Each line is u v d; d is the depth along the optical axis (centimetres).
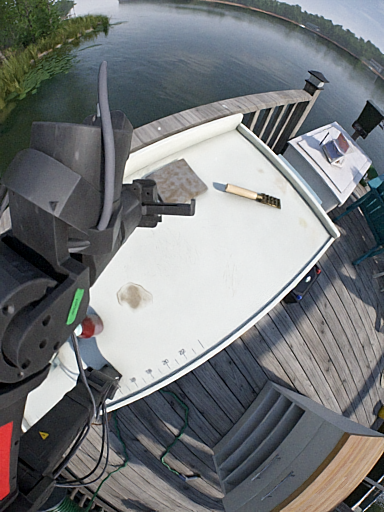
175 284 47.9
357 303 129.1
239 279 48.6
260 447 59.1
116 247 14.5
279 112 86.4
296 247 52.0
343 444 23.4
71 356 40.0
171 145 57.9
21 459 5.7
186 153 62.5
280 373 112.2
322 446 30.9
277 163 60.8
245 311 45.8
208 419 100.3
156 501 58.9
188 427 97.6
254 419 88.9
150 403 104.6
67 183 7.3
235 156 63.0
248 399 105.7
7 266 5.9
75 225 8.2
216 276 48.8
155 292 47.1
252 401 104.9
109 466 76.5
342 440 25.4
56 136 6.5
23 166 6.4
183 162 58.0
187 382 111.6
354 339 116.9
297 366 113.3
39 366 6.1
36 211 7.4
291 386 107.4
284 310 129.6
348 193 100.7
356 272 139.8
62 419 15.7
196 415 101.7
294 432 50.3
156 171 56.7
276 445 58.4
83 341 41.8
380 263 143.3
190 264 49.7
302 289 117.8
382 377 93.6
